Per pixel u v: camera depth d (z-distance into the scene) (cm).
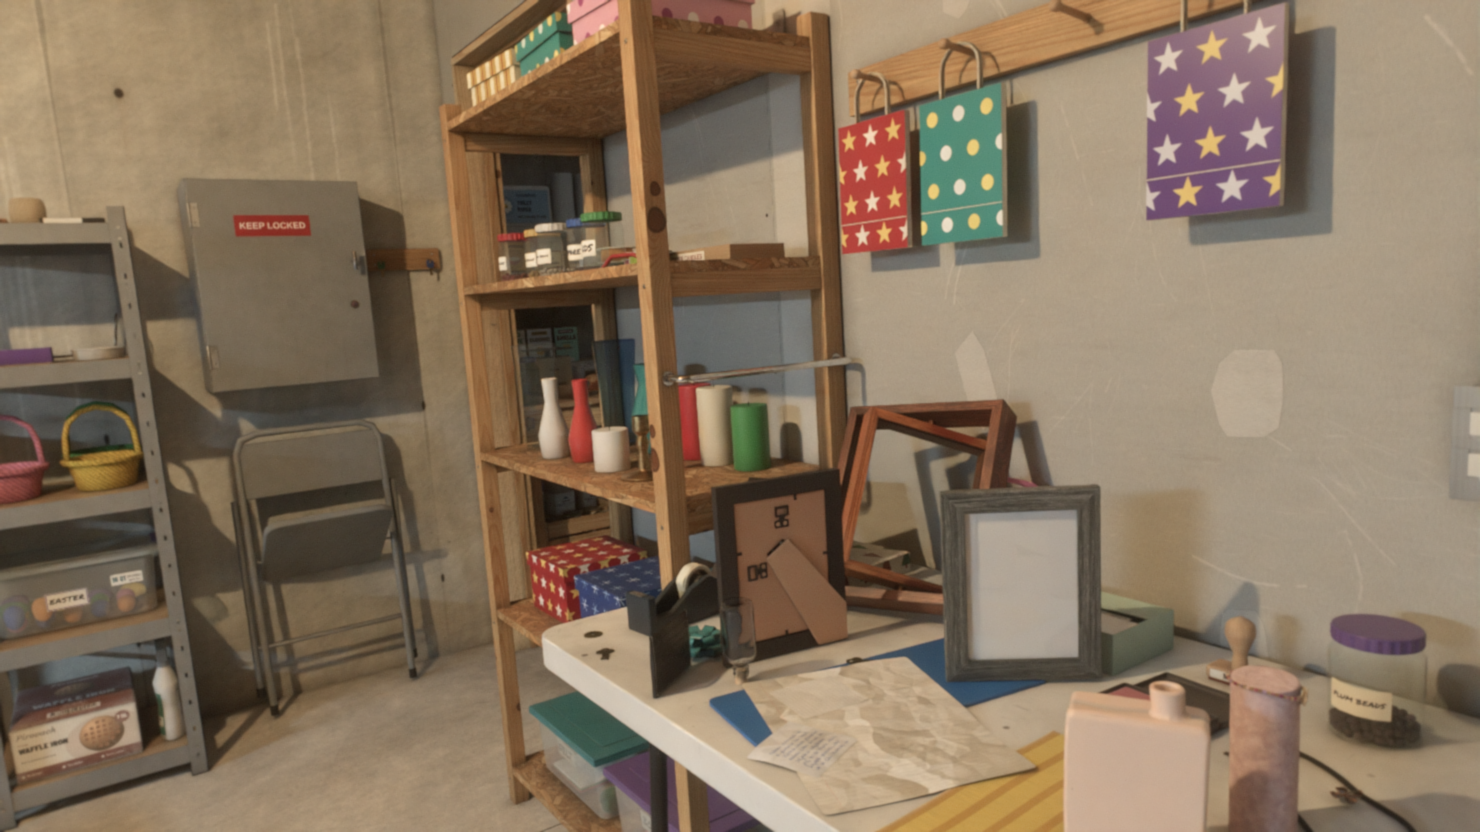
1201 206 103.7
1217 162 101.7
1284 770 72.4
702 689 110.7
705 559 214.5
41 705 250.1
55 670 270.3
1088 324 124.5
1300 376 103.4
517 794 229.7
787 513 118.0
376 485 317.2
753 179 180.8
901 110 146.9
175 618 249.5
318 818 229.1
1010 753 90.4
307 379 280.8
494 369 320.6
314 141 297.7
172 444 282.3
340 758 260.0
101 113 265.8
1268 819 73.1
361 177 306.6
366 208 308.2
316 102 297.2
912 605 126.3
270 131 290.4
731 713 102.8
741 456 172.4
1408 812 77.5
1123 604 116.2
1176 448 116.5
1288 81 100.5
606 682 115.5
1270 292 104.9
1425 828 75.2
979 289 138.8
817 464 175.9
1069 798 71.4
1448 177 90.0
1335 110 97.2
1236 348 108.8
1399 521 97.3
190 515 286.5
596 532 370.7
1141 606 115.2
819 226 160.1
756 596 117.5
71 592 243.5
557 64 158.2
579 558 213.0
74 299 265.7
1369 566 100.2
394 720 282.5
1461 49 87.9
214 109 281.4
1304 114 99.7
